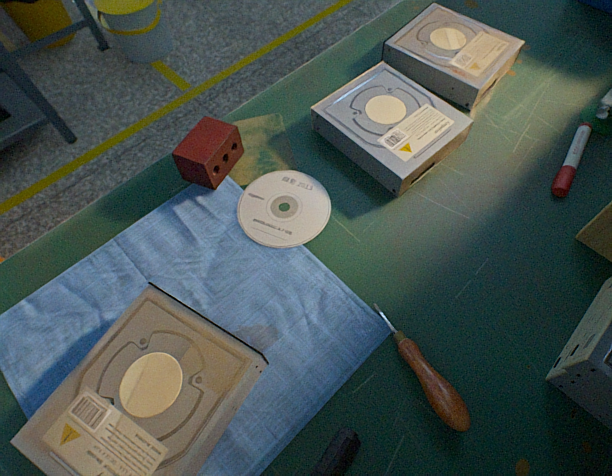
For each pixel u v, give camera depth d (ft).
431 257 1.569
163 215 1.668
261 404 1.292
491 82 1.996
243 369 1.219
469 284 1.510
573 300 1.476
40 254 1.580
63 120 5.089
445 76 1.948
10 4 5.720
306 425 1.264
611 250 1.521
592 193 1.726
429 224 1.647
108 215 1.674
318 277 1.523
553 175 1.777
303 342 1.396
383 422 1.268
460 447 1.232
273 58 6.267
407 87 1.884
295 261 1.557
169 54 6.324
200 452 1.129
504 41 2.060
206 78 6.027
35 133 5.453
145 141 5.373
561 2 2.475
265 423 1.264
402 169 1.627
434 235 1.620
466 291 1.495
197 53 6.335
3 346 1.391
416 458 1.217
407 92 1.865
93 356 1.239
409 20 2.381
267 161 1.823
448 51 2.018
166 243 1.599
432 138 1.712
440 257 1.569
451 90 1.981
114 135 5.425
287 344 1.392
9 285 1.512
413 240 1.608
